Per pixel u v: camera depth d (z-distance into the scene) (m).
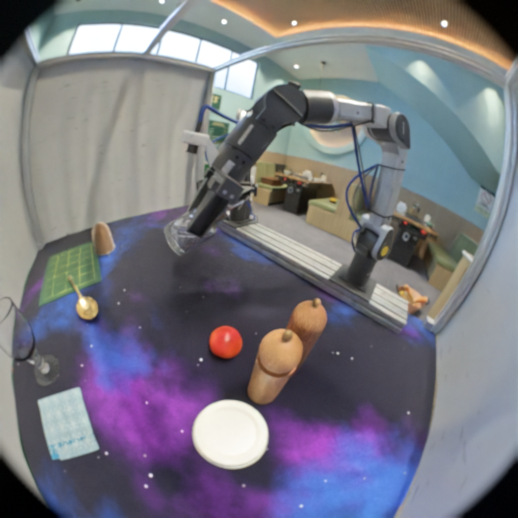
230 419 0.172
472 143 1.047
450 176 2.043
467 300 0.276
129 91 0.456
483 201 1.631
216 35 1.566
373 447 0.153
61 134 0.332
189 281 0.457
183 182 0.916
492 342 0.124
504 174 0.133
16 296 0.190
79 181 0.499
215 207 0.247
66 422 0.093
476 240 1.927
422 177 2.483
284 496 0.101
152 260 0.505
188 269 0.499
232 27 1.415
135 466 0.098
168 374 0.244
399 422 0.182
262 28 1.438
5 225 0.167
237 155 0.219
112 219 0.701
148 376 0.230
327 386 0.264
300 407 0.230
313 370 0.292
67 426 0.089
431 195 2.463
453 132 1.352
